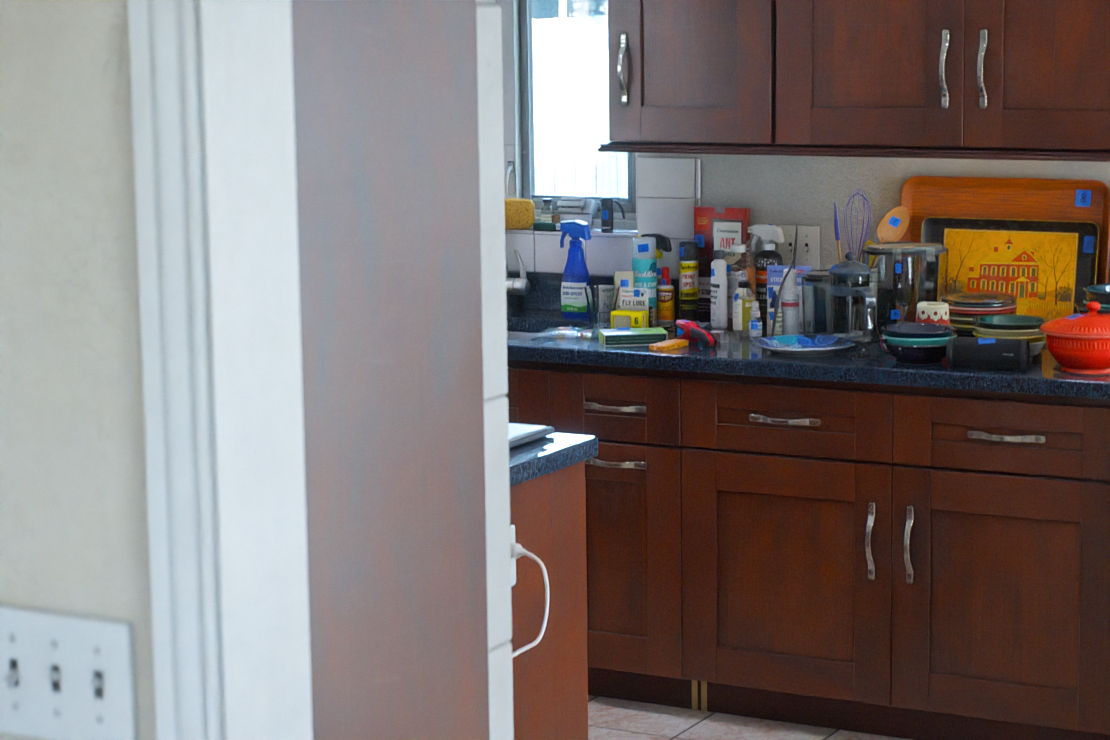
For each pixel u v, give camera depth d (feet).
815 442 19.166
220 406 6.564
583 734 16.169
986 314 19.492
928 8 19.295
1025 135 19.062
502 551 9.709
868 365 18.849
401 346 8.635
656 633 20.077
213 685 6.647
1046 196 20.120
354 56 8.268
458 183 8.906
